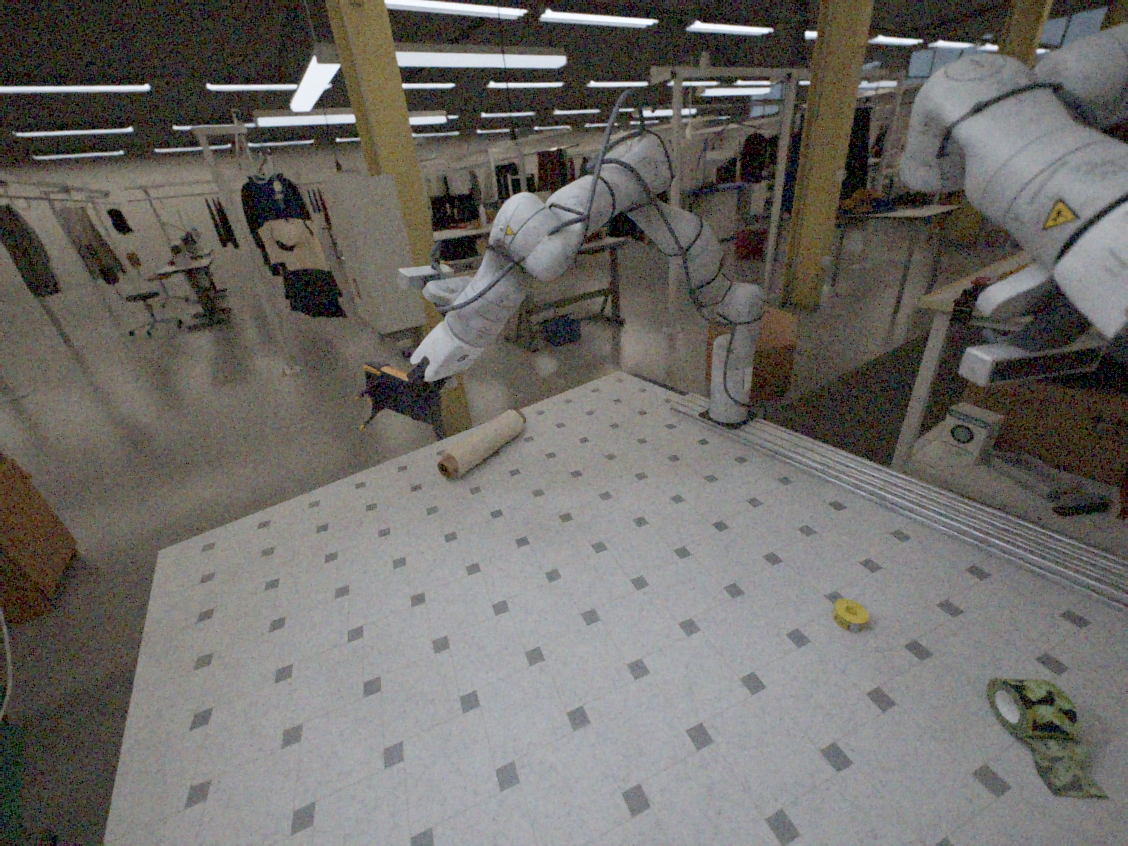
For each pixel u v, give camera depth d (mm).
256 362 4484
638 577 762
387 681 644
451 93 14710
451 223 7946
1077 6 12069
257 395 3686
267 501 2339
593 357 3675
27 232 4652
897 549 759
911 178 426
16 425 3640
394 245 1958
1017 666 576
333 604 777
